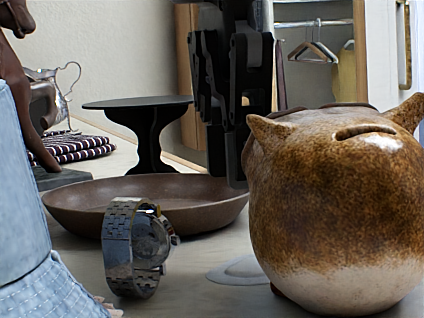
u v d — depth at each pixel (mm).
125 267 570
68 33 1928
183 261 678
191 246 721
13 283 425
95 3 1941
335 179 501
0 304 411
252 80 602
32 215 450
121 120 933
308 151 513
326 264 505
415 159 518
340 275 506
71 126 1575
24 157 462
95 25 1946
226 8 618
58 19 1917
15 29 999
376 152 508
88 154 1181
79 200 849
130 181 884
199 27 683
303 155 513
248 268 642
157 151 947
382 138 516
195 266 663
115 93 1977
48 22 1911
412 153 519
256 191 533
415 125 560
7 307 414
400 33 2247
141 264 607
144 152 944
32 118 1152
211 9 645
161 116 944
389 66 2184
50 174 1020
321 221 501
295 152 517
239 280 620
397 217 503
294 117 552
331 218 500
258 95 635
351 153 507
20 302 422
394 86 2198
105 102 942
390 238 502
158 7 1989
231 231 764
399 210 503
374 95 2176
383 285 512
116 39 1965
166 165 952
